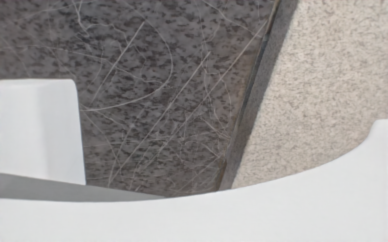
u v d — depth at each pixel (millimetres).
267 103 573
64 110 104
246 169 667
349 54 528
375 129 57
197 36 144
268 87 558
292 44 509
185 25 141
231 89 162
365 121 618
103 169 187
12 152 83
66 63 146
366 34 510
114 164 185
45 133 92
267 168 671
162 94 160
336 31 502
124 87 156
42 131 90
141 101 162
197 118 171
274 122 600
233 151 702
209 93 162
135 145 178
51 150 95
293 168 678
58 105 100
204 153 186
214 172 196
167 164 189
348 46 520
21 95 83
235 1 136
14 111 82
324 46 516
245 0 136
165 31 141
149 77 154
